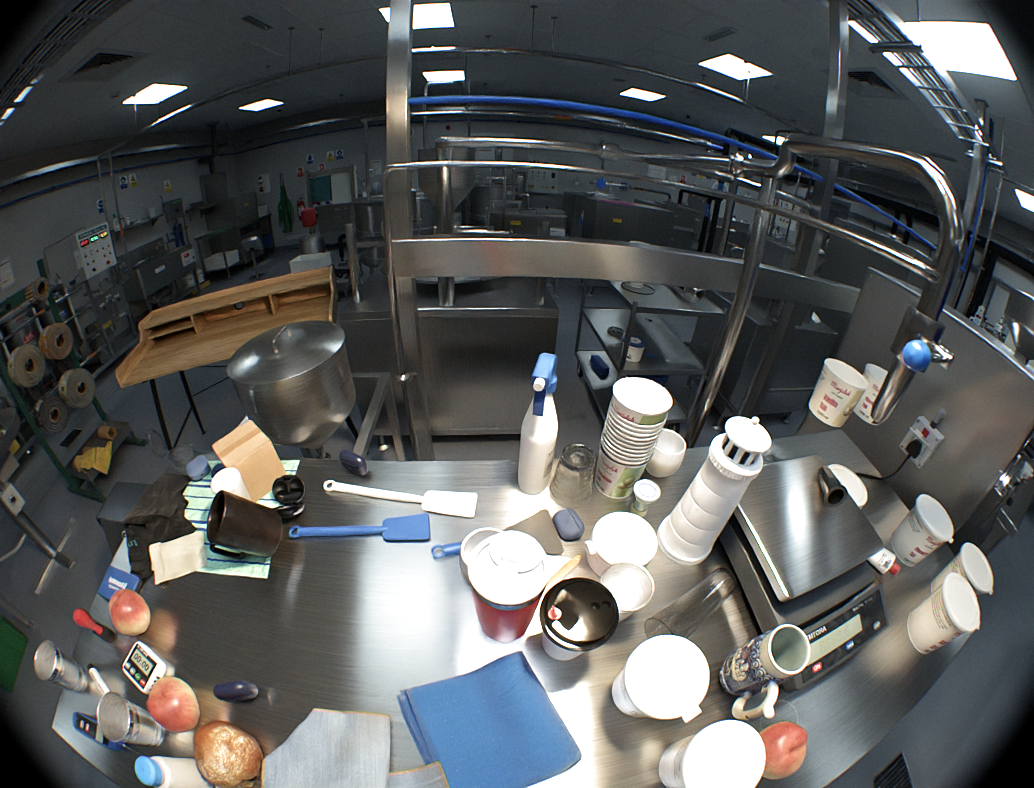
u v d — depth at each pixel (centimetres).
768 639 28.8
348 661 36.7
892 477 66.4
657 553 54.2
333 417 89.6
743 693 29.2
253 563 46.1
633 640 41.7
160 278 320.5
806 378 195.7
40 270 81.1
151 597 34.2
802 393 203.3
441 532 57.1
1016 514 37.0
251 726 24.6
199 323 146.2
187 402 210.5
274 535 46.2
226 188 487.3
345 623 41.5
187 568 41.3
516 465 71.1
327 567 48.7
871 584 37.0
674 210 401.3
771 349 137.4
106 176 212.2
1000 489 32.6
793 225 589.5
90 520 106.5
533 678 35.6
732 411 183.7
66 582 70.2
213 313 155.4
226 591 40.6
